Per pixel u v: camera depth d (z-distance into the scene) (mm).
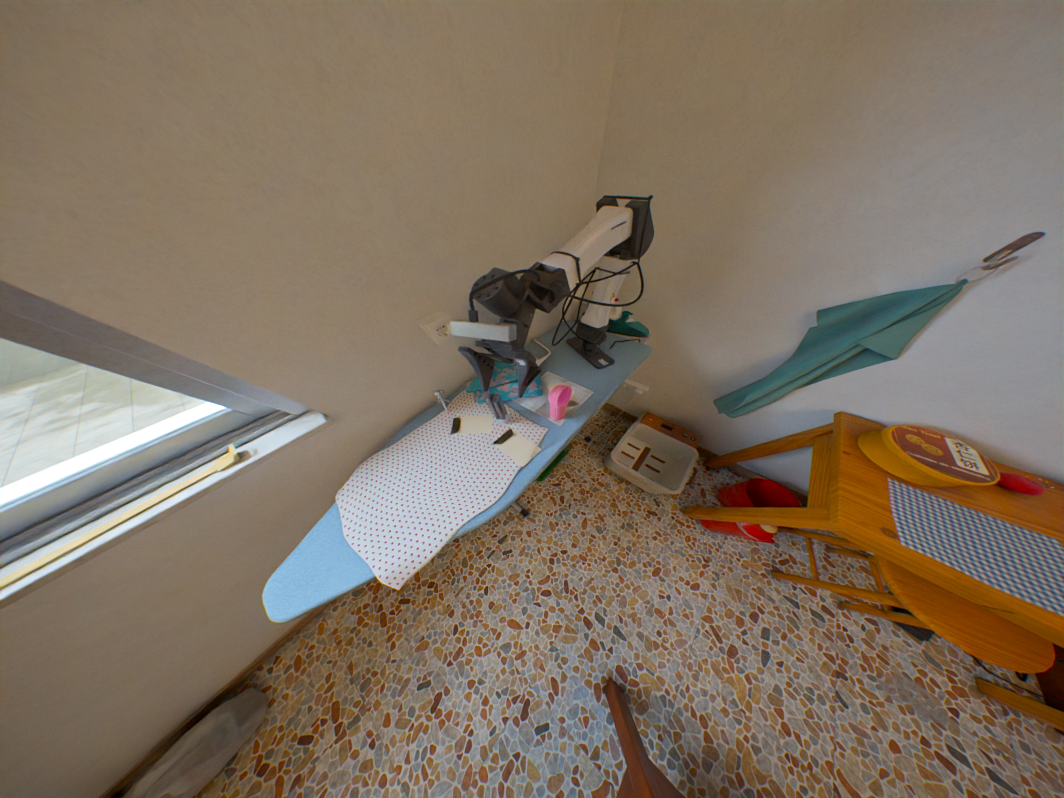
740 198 489
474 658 799
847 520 485
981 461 500
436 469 476
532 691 746
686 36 387
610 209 368
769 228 497
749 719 695
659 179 540
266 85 212
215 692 718
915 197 376
